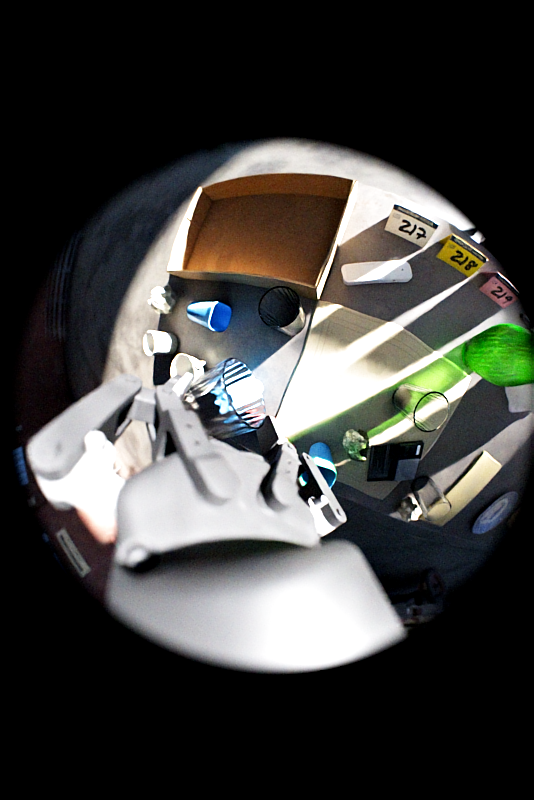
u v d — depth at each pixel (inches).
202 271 10.06
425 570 46.12
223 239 10.59
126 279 52.93
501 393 6.52
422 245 6.07
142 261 46.57
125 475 138.02
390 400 10.80
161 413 2.33
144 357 61.09
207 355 14.98
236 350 13.81
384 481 12.74
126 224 42.66
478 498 9.03
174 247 10.05
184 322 14.77
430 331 8.25
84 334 91.95
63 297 114.35
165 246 41.04
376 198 5.72
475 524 8.93
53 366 145.19
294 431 14.29
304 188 6.56
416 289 7.68
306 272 9.85
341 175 17.92
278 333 12.20
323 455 11.44
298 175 5.33
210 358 14.96
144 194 32.97
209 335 14.25
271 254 10.06
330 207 7.22
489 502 8.35
